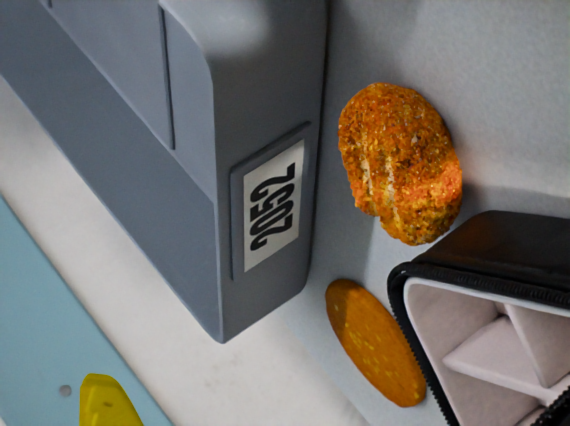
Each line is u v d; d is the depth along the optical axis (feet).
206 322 1.449
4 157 5.020
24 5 1.687
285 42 1.030
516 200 0.981
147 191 1.538
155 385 4.574
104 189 1.538
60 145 1.570
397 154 0.988
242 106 1.059
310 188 1.262
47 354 4.556
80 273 4.782
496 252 0.905
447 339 1.029
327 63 1.128
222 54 0.997
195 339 4.672
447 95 0.983
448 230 1.041
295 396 4.579
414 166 0.990
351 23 1.049
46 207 4.916
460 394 1.039
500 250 0.905
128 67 1.537
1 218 4.823
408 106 0.991
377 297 1.328
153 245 1.499
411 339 1.028
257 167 1.143
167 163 1.560
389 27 1.000
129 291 4.755
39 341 4.580
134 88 1.562
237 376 4.607
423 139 0.983
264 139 1.126
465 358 1.005
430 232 1.026
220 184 1.134
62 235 4.859
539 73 0.861
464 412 1.042
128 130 1.584
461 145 1.007
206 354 4.644
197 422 4.512
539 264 0.851
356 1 1.021
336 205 1.286
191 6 1.000
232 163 1.120
